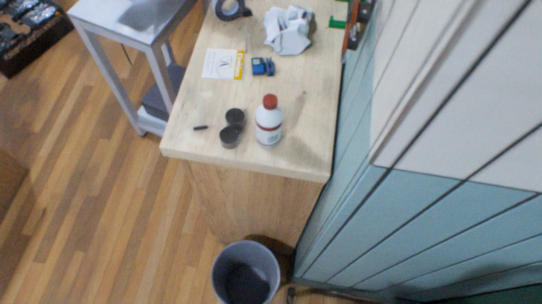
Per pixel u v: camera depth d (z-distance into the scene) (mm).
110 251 1518
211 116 781
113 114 1837
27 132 1794
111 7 1104
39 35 1953
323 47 869
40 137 1779
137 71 1966
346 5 935
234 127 734
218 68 841
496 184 433
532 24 236
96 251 1519
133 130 1792
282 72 835
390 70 419
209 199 1038
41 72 1970
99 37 2088
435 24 298
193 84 822
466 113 328
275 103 625
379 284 1146
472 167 409
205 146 747
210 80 826
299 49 846
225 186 917
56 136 1781
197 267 1484
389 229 656
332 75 829
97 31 1111
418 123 355
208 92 811
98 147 1750
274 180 821
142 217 1584
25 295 1441
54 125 1811
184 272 1475
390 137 386
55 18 1979
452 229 597
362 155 493
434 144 382
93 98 1885
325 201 790
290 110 786
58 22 2014
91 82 1934
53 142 1765
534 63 264
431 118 347
